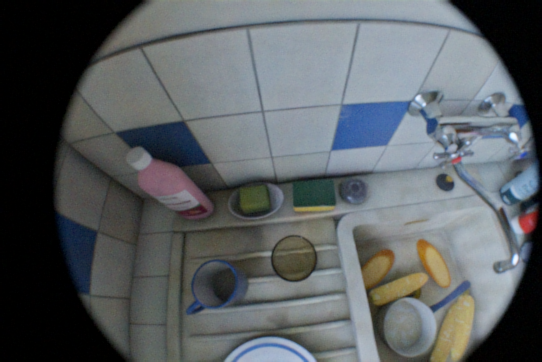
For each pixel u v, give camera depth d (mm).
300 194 463
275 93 281
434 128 294
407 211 476
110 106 254
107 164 362
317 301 410
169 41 199
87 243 316
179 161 389
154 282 421
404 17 208
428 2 189
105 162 356
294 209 470
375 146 424
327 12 201
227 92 270
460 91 305
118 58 199
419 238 637
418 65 260
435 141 292
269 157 416
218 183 482
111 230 382
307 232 481
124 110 265
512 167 544
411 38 225
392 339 512
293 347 356
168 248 454
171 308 388
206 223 468
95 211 347
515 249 244
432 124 297
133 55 202
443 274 566
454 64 258
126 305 384
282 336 387
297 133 360
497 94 304
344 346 380
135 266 435
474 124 286
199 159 392
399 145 428
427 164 518
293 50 230
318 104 308
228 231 478
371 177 517
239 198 485
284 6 192
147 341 367
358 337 366
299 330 384
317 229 485
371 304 558
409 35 221
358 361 368
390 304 511
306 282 433
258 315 403
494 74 270
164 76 234
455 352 423
